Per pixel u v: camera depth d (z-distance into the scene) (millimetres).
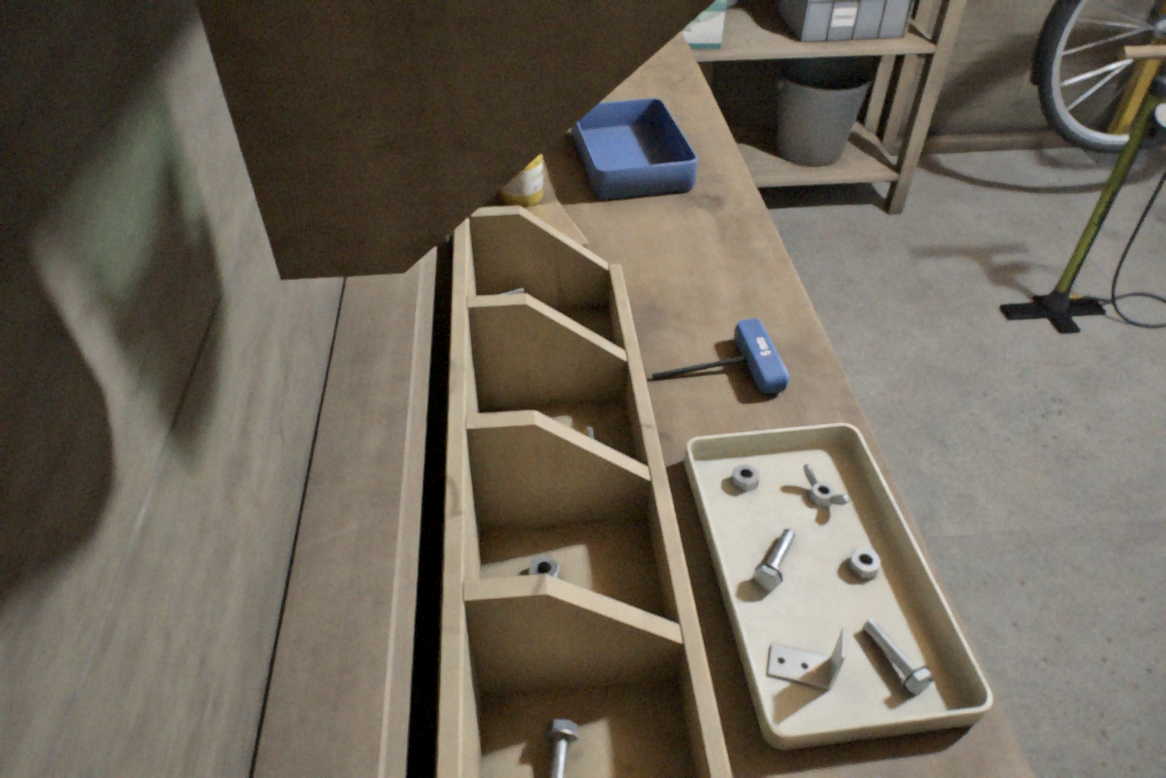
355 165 172
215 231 283
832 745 502
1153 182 2696
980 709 493
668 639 485
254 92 159
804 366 749
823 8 2157
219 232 287
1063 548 1660
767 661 537
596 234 904
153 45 242
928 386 2001
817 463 660
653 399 718
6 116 169
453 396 549
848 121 2402
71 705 180
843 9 2164
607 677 510
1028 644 1508
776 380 707
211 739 252
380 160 171
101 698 191
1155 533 1686
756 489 641
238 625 281
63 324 186
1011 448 1855
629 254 876
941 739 504
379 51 156
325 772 281
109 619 197
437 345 764
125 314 215
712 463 660
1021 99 2771
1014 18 2579
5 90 169
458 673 408
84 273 196
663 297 823
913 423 1912
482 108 166
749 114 2720
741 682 531
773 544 604
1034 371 2039
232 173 304
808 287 2288
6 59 170
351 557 344
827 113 2356
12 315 167
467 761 402
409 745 608
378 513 360
